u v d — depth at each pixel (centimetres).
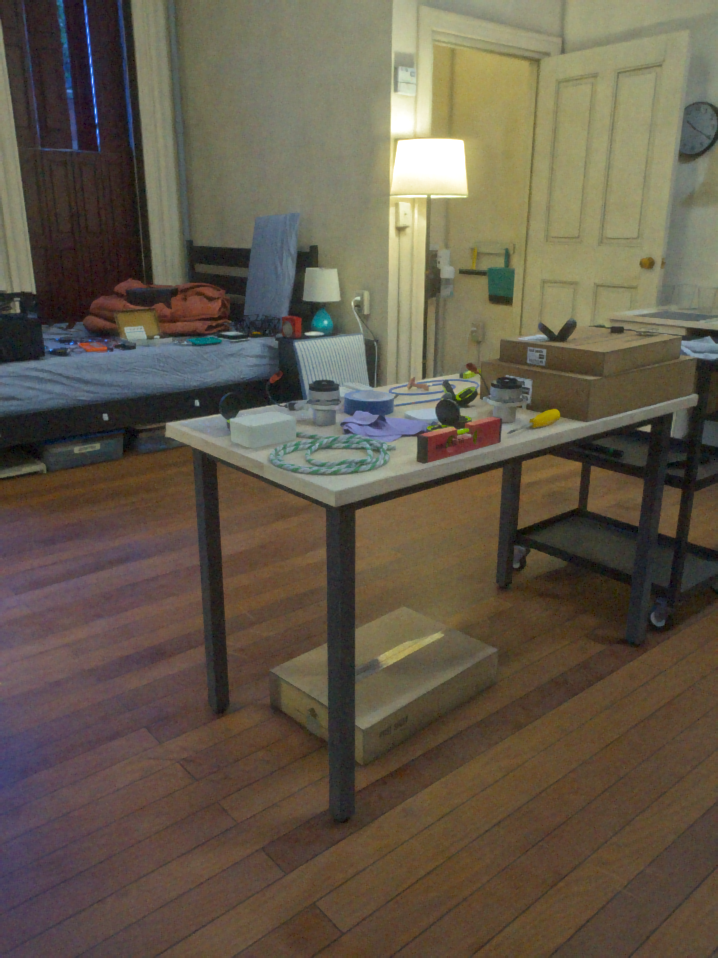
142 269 560.8
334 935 137.0
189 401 415.0
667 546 272.8
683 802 168.5
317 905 142.9
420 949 134.5
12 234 484.4
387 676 196.1
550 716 197.1
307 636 234.4
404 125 398.4
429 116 407.5
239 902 143.5
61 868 151.0
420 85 396.2
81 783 173.4
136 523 321.3
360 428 168.4
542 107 454.6
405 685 192.3
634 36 424.4
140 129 522.6
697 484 221.4
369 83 398.5
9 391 358.5
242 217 507.6
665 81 396.2
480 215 525.7
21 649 227.2
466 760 181.0
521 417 183.4
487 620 244.2
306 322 460.8
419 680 194.3
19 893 145.5
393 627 219.3
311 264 444.6
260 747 185.1
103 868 150.9
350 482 137.4
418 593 261.7
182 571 277.5
